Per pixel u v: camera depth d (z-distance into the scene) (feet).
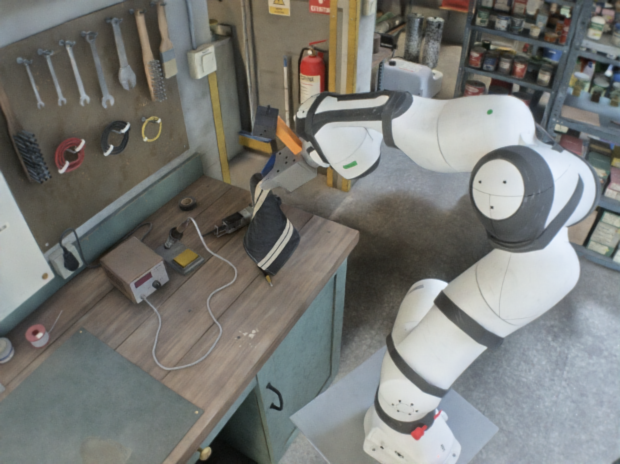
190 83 4.593
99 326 3.604
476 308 1.895
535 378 6.358
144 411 3.033
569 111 6.946
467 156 1.933
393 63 12.343
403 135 2.140
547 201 1.515
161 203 4.783
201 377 3.266
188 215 4.692
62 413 2.986
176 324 3.636
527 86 11.066
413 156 2.194
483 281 1.865
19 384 3.143
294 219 4.626
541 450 5.510
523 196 1.508
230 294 3.881
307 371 5.005
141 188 4.525
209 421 3.005
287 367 4.358
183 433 2.919
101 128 3.755
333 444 3.054
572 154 1.832
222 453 5.624
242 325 3.631
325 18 7.947
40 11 2.894
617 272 7.947
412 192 9.859
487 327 1.899
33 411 2.981
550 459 5.403
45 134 3.283
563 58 10.128
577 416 5.840
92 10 3.270
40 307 3.744
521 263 1.717
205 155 5.257
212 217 4.661
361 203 9.572
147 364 3.342
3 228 2.819
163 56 3.922
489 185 1.590
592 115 6.874
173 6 3.983
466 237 8.747
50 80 3.146
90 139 3.693
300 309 3.792
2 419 2.912
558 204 1.567
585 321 7.113
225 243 4.374
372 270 8.113
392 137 2.195
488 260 1.891
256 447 5.077
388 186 10.028
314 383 5.455
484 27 10.808
